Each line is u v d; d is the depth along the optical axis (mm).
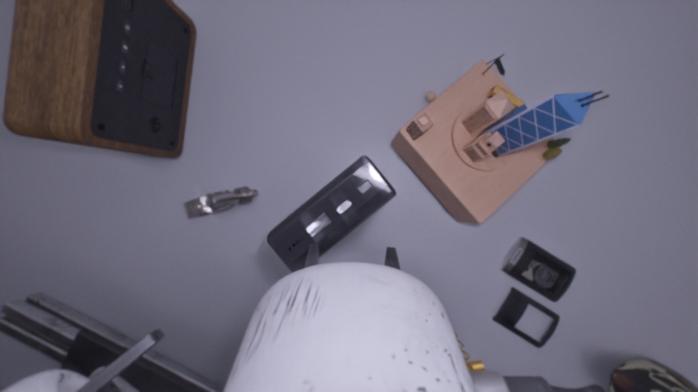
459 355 80
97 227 295
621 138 281
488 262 286
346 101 287
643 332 283
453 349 79
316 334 70
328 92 288
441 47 284
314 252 121
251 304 293
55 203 296
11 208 297
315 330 71
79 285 297
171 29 257
